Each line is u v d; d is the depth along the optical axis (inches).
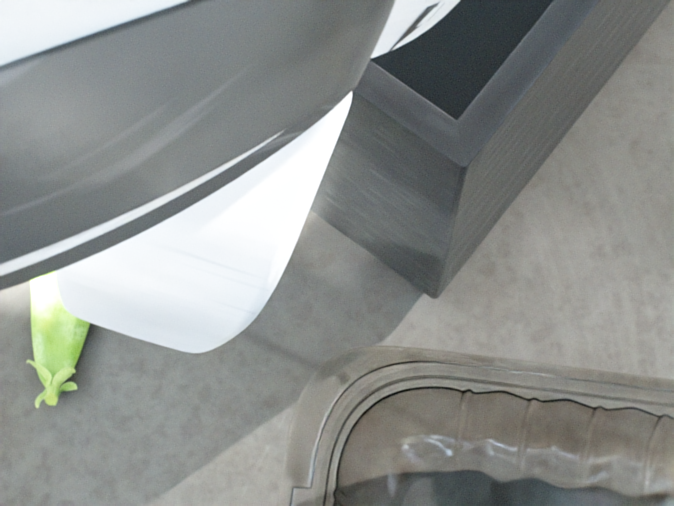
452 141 19.05
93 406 23.75
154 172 9.59
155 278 15.83
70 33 9.01
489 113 19.14
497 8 24.95
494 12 24.94
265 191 15.76
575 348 24.03
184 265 15.73
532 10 24.95
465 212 21.03
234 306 15.97
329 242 24.44
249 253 15.73
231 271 15.76
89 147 9.30
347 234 24.09
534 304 24.20
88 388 23.82
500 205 23.43
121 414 23.72
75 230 9.58
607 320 24.15
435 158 19.27
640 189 24.69
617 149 24.86
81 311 17.24
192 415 23.73
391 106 19.16
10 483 23.45
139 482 23.46
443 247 21.74
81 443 23.61
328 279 24.29
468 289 24.26
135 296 16.12
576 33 19.62
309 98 9.99
